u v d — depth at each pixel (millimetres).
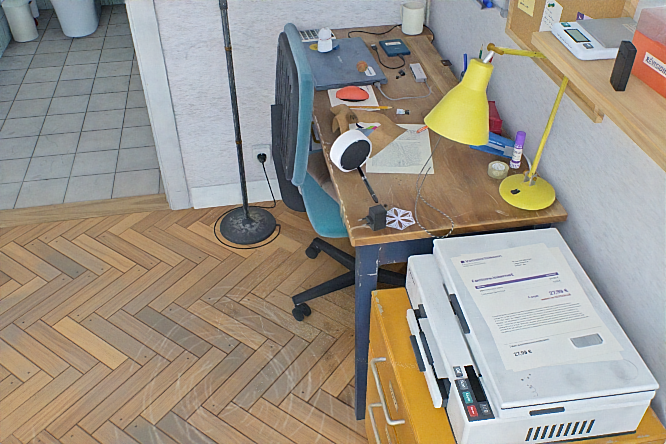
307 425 1853
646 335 1229
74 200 2707
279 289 2288
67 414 1887
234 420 1867
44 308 2223
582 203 1406
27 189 2771
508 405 1034
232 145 2520
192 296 2264
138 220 2604
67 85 3541
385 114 1787
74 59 3805
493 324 1164
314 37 2177
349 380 1976
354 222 1411
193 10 2165
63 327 2154
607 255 1331
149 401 1921
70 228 2566
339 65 1988
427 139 1680
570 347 1122
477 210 1442
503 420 1061
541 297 1218
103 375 1997
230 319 2177
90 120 3236
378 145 1654
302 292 2151
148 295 2269
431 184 1522
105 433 1836
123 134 3127
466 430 1066
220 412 1889
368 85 1925
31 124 3208
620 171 1252
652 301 1198
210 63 2293
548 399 1041
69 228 2566
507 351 1115
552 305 1201
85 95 3447
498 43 1746
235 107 2214
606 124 1281
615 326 1161
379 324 1389
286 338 2110
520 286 1241
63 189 2770
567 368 1088
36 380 1984
